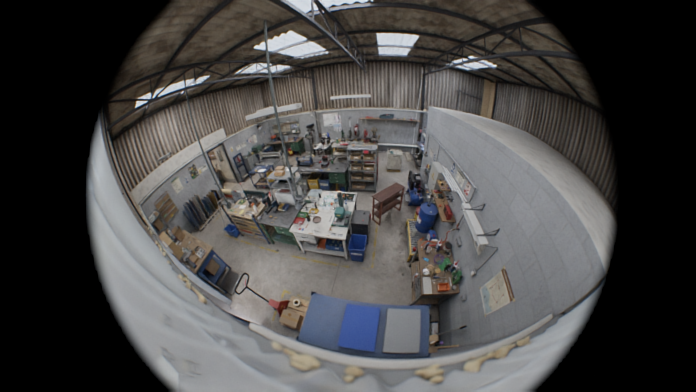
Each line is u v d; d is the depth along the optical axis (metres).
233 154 5.688
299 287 2.654
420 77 5.227
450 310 1.687
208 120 4.032
